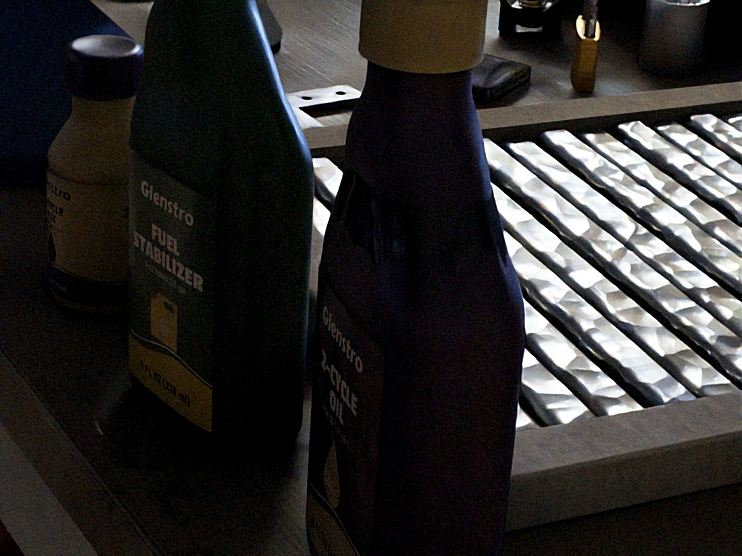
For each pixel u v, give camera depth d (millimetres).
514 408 506
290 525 592
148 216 615
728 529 606
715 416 629
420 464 500
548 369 669
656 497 616
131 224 629
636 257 748
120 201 690
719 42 1065
